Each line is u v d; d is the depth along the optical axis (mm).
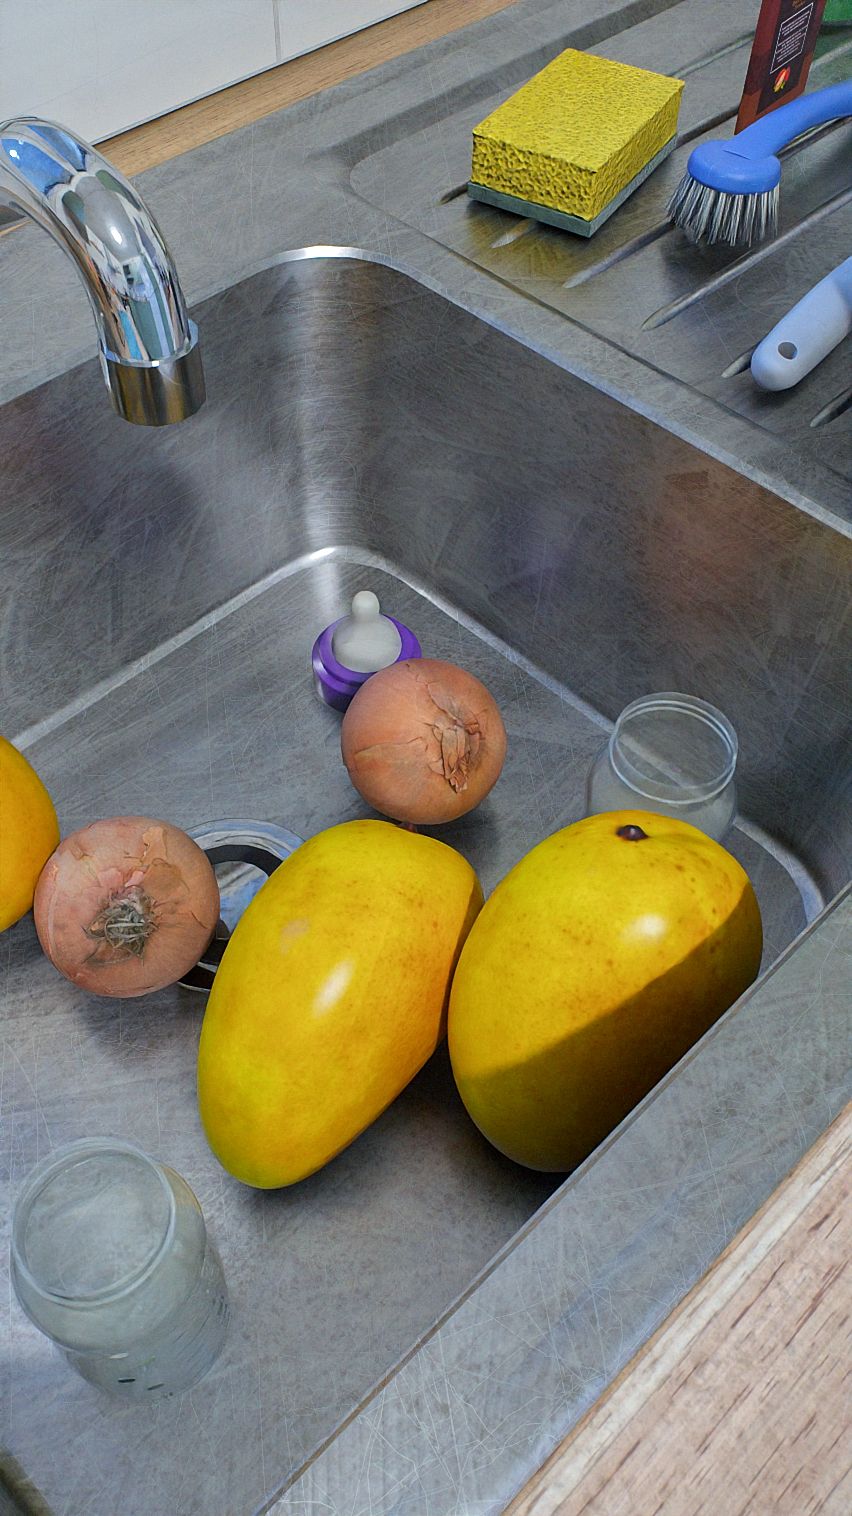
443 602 694
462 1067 466
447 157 651
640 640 600
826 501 492
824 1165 341
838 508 490
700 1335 315
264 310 599
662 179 642
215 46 658
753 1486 296
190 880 518
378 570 709
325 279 600
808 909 584
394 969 460
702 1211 329
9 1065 535
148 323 312
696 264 598
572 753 636
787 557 512
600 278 590
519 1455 296
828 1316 318
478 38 714
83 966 510
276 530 689
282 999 451
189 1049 540
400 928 464
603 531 580
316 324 616
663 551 559
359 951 456
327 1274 487
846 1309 319
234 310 586
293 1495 292
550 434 572
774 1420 304
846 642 513
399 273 587
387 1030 463
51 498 569
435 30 725
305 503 689
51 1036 542
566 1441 301
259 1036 452
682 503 537
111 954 506
